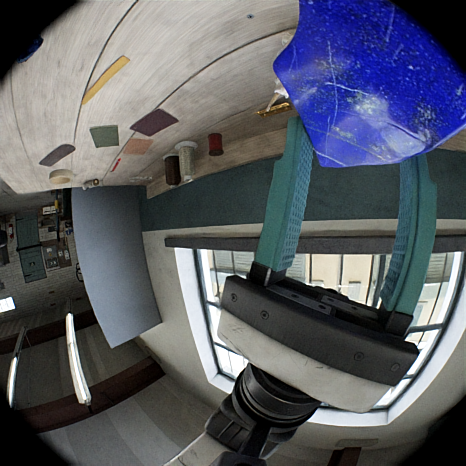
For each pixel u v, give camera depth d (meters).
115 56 0.074
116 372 1.319
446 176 0.135
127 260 0.850
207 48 0.112
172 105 0.230
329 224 0.367
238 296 0.084
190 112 0.267
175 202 0.693
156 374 1.457
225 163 0.485
